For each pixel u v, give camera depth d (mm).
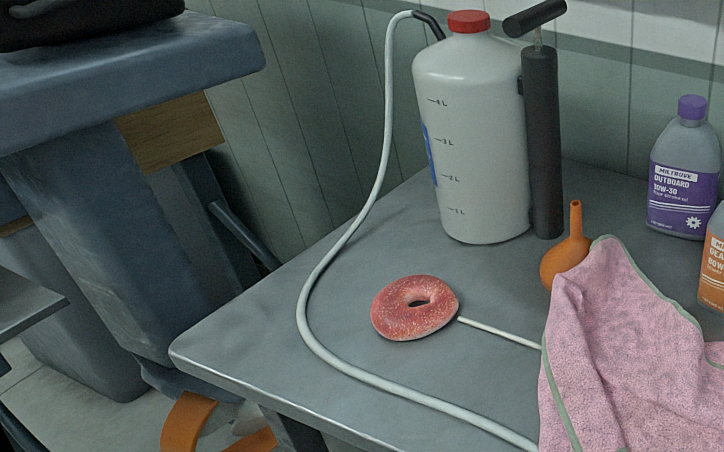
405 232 722
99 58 577
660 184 718
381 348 562
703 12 723
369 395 516
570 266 646
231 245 1136
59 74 545
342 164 1155
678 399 500
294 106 1113
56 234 756
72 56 574
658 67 785
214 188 1077
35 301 607
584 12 783
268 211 1348
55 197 699
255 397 520
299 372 532
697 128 678
